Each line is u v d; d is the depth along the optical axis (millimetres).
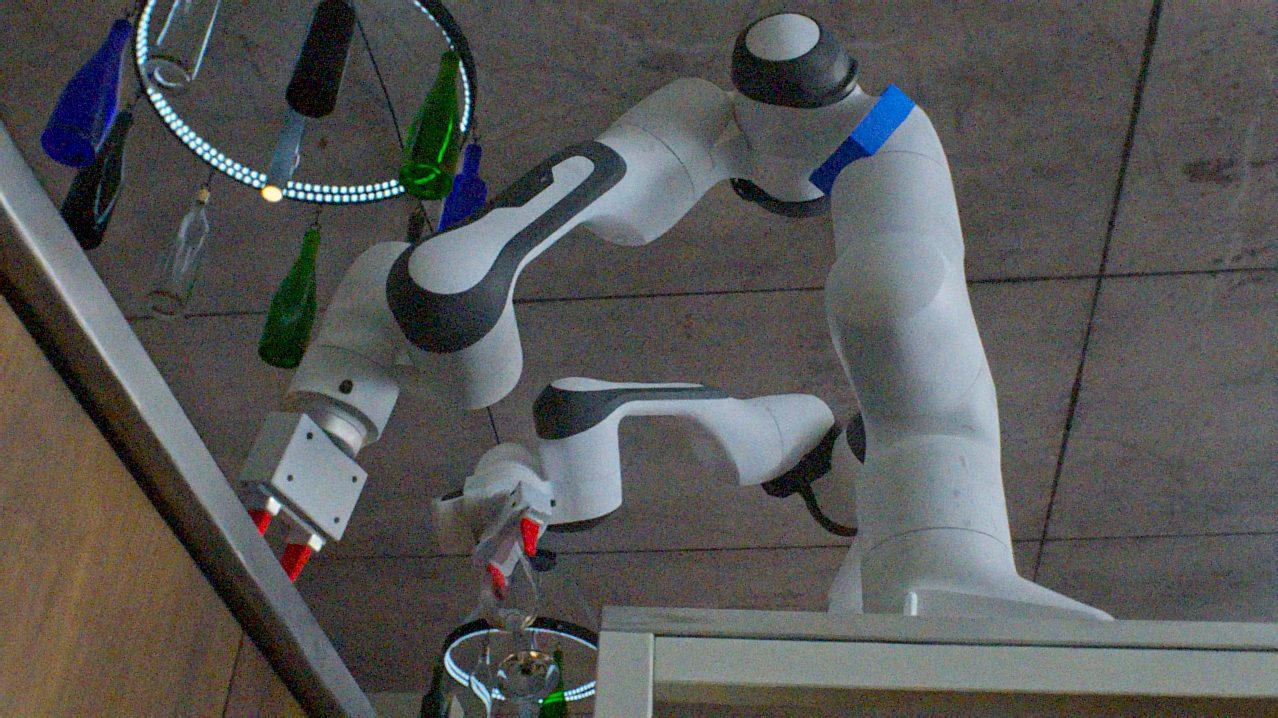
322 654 825
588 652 4997
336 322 1185
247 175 2681
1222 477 4005
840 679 738
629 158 1242
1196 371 3617
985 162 3053
